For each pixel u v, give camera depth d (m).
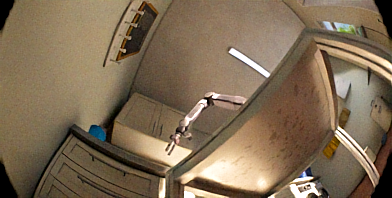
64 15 0.199
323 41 0.185
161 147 1.262
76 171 0.337
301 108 0.329
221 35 1.815
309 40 0.222
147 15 0.998
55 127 0.337
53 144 0.317
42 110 0.235
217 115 2.275
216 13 1.687
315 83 0.303
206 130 2.367
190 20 1.704
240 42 1.868
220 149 0.295
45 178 0.174
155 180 0.560
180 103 2.140
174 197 0.277
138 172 0.552
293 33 1.830
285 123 0.340
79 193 0.262
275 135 0.352
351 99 1.138
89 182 0.316
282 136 0.360
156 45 1.793
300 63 0.235
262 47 1.913
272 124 0.334
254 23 1.763
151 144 1.241
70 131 0.493
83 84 0.544
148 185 0.520
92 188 0.332
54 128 0.329
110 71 0.890
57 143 0.355
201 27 1.754
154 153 1.287
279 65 0.281
